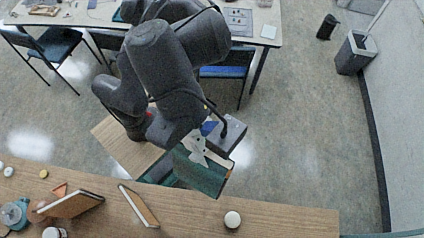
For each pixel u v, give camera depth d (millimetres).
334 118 2127
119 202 916
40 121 2050
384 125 1866
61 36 1935
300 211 912
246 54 1452
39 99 2165
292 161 1923
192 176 615
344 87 2305
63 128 2022
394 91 1778
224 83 2290
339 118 2129
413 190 1423
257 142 1998
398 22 1750
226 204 922
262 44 1550
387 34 1910
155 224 787
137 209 705
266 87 2277
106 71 2335
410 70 1597
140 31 317
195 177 608
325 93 2261
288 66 2413
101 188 940
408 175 1502
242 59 1502
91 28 1631
